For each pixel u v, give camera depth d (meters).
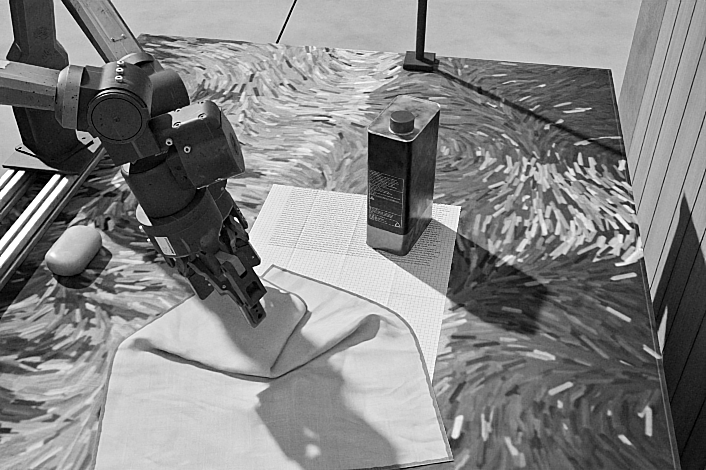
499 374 0.955
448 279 1.087
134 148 0.719
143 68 0.866
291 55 1.621
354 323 0.997
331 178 1.277
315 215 1.200
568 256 1.126
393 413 0.907
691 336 1.470
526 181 1.270
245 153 1.335
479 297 1.060
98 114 0.691
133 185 0.746
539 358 0.975
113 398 0.925
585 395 0.929
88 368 0.962
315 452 0.866
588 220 1.191
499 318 1.029
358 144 1.357
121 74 0.705
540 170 1.295
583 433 0.887
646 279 1.088
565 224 1.183
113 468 0.850
